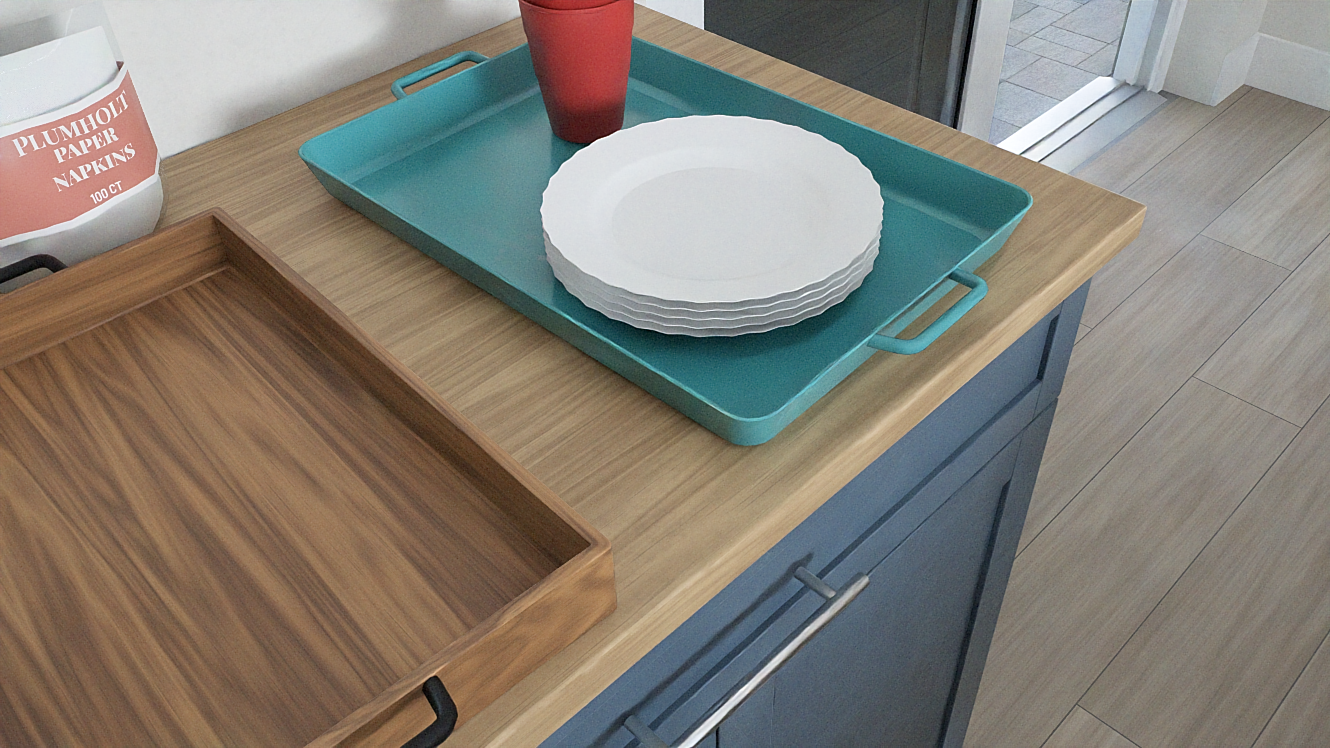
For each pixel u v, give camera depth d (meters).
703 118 0.838
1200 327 2.148
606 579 0.540
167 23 0.870
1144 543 1.753
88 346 0.722
